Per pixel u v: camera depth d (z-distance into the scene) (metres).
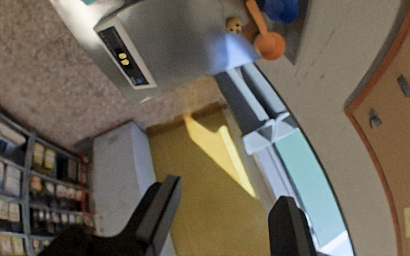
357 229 0.367
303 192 1.309
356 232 0.372
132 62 0.356
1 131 0.773
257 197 1.632
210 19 0.303
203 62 0.405
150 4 0.236
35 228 0.926
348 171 0.415
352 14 0.205
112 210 1.359
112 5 0.253
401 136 0.178
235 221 1.561
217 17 0.303
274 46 0.472
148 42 0.306
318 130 0.544
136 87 0.448
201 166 1.903
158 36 0.302
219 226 1.566
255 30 0.433
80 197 1.754
